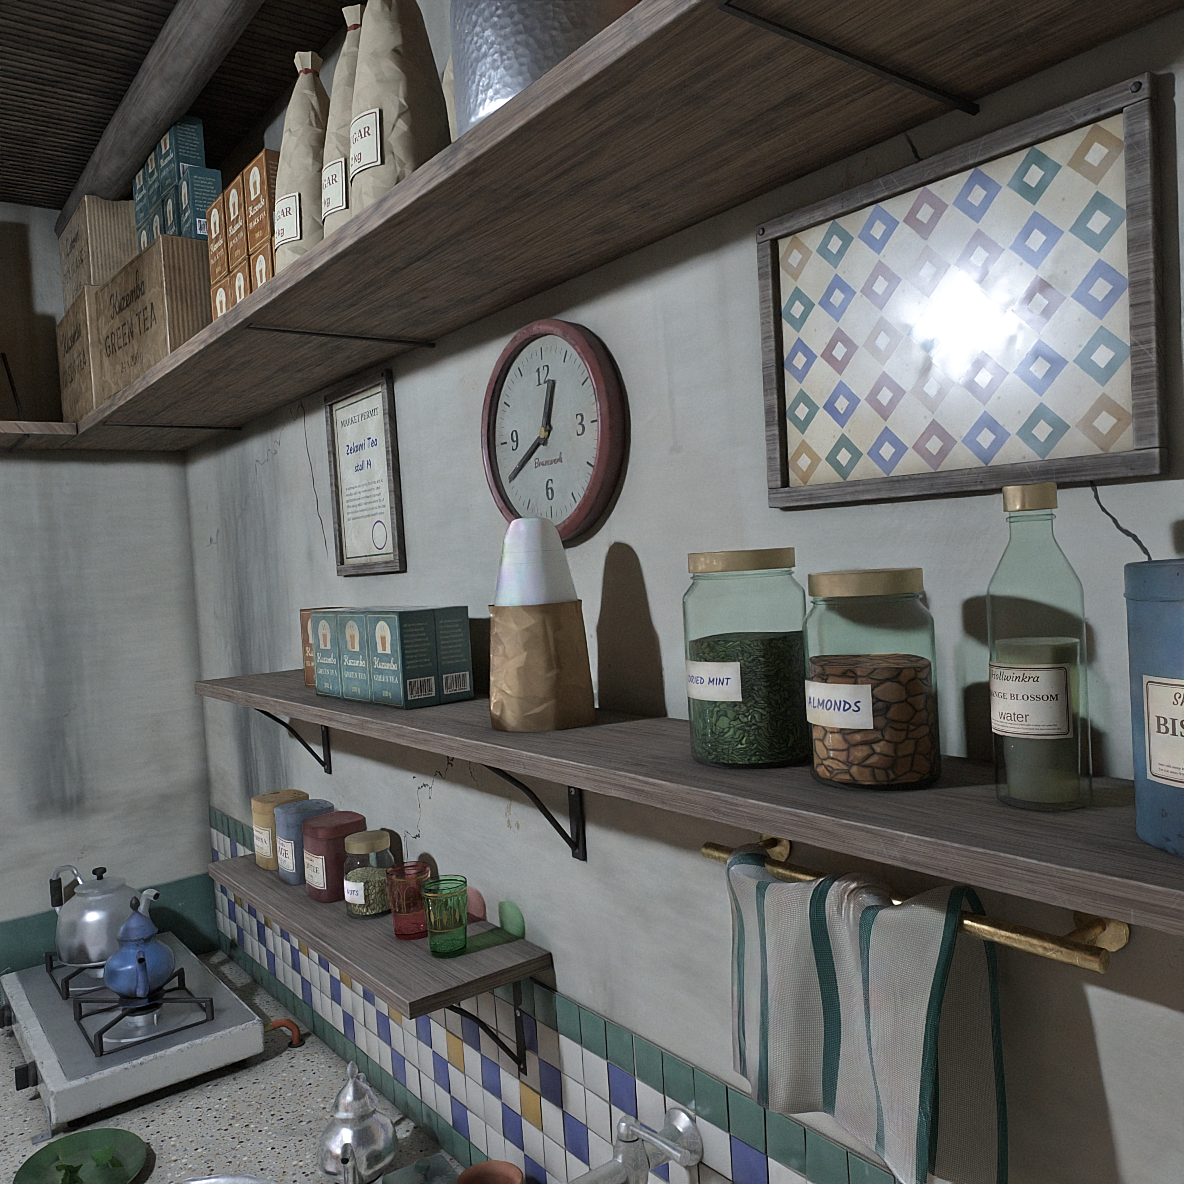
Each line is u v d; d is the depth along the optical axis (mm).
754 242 899
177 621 2350
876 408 801
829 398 837
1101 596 675
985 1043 718
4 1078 1822
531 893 1273
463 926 1250
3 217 2140
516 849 1295
